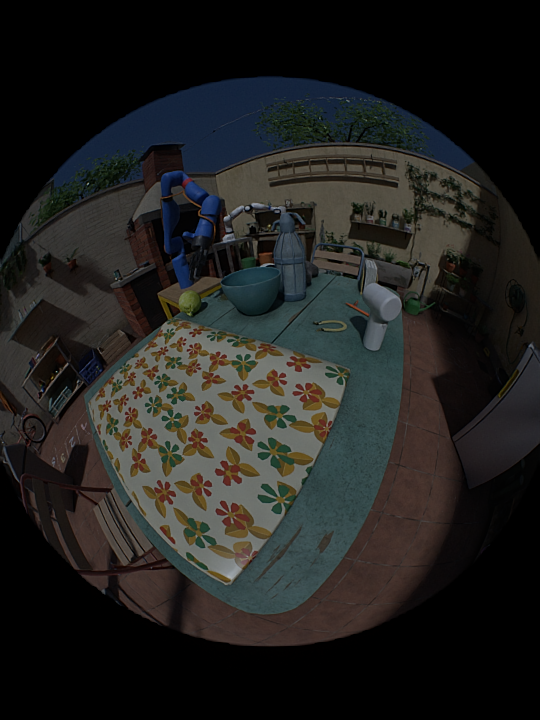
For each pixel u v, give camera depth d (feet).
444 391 3.209
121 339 6.084
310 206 6.229
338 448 0.787
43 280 2.147
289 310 1.798
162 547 0.411
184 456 0.808
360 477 0.657
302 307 1.822
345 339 1.380
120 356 6.040
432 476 1.951
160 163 3.151
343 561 1.334
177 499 0.623
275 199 6.941
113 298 5.920
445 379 3.455
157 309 6.289
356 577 0.987
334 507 0.578
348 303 1.782
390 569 0.866
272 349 1.245
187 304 1.851
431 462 2.165
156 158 2.773
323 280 2.401
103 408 1.056
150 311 6.037
